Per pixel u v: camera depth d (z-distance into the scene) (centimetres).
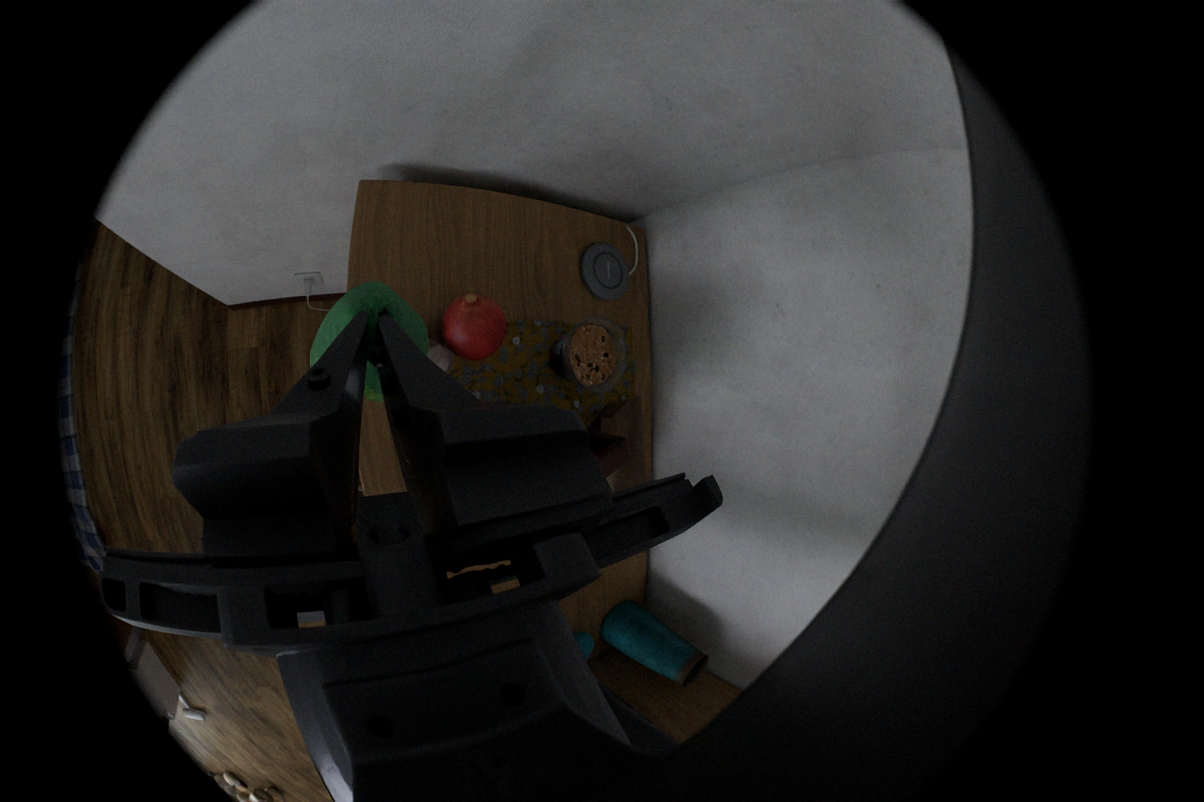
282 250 43.7
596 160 36.0
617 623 54.6
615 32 14.4
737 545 46.8
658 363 57.2
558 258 44.8
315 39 7.7
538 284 43.5
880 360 28.2
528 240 41.8
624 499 8.8
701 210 45.1
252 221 29.5
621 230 51.1
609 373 44.0
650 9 11.4
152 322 42.5
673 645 47.0
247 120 11.6
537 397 45.0
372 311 9.2
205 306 57.9
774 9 8.1
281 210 30.8
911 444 25.4
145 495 41.7
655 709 43.0
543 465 6.0
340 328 11.2
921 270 21.6
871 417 29.8
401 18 9.6
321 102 15.3
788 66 14.1
